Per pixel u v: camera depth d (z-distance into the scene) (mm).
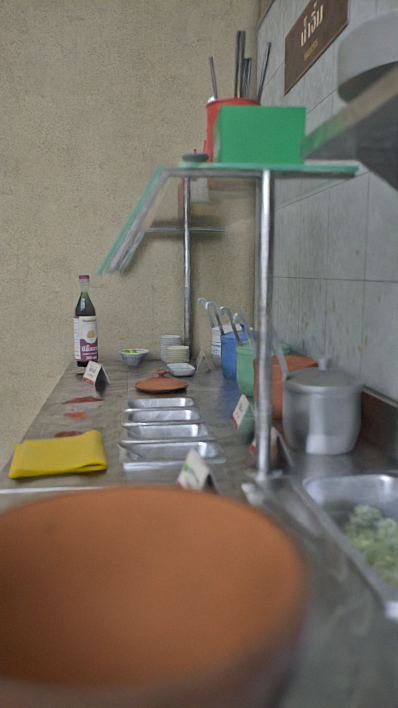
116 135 1809
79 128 1791
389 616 492
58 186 1811
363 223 1030
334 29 1139
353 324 1087
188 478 755
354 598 520
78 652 325
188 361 1882
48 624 319
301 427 921
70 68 1761
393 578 626
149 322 1917
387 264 938
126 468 866
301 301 1411
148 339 1925
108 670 329
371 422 983
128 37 1768
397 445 889
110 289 1883
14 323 1860
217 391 1413
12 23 1720
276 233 1633
